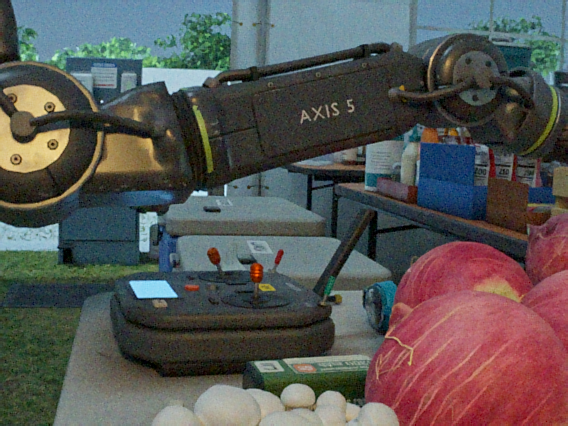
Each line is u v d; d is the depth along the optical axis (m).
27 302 3.980
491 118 0.557
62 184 0.454
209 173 0.496
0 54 0.467
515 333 0.340
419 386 0.337
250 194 4.353
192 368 0.537
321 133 0.520
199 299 0.579
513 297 0.497
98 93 5.394
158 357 0.532
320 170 3.558
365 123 0.529
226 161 0.497
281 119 0.510
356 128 0.527
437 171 1.773
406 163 2.052
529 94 0.549
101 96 5.400
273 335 0.548
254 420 0.258
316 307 0.571
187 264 1.407
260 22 4.254
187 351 0.534
